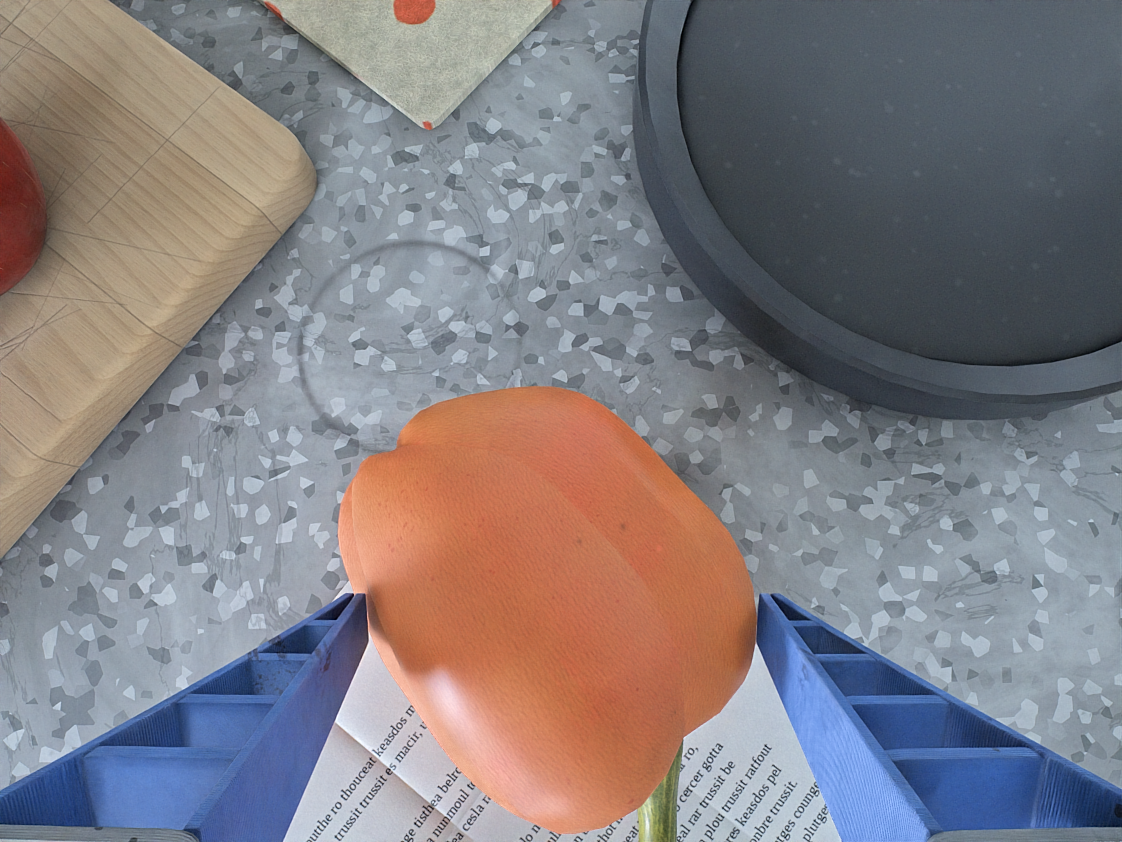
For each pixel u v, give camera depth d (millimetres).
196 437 200
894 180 193
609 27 223
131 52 204
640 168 209
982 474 194
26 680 189
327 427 200
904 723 101
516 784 116
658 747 117
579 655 116
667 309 205
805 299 189
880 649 186
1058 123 196
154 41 205
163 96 201
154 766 88
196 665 189
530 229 210
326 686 117
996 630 186
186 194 195
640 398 200
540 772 114
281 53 224
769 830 177
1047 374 180
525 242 209
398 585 123
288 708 101
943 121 197
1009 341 184
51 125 200
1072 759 179
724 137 197
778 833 177
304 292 208
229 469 199
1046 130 195
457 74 217
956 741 100
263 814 92
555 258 208
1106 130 195
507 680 114
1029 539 190
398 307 207
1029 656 184
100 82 203
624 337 203
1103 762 179
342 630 126
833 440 196
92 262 192
